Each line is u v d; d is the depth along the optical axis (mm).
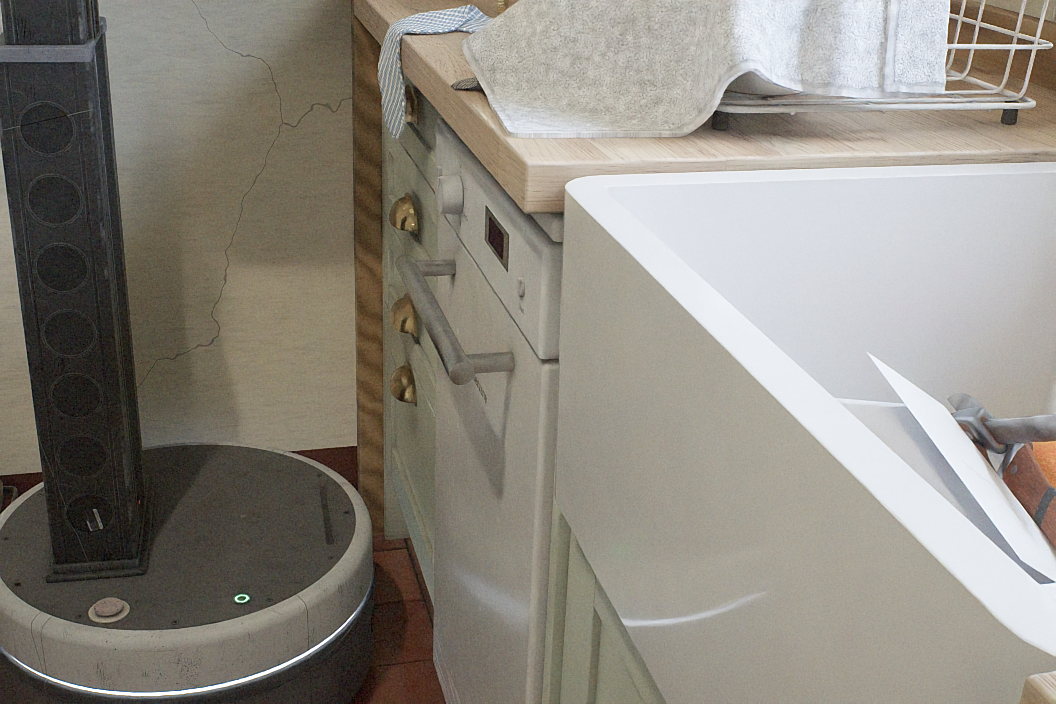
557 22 1060
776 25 972
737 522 643
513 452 1137
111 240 1468
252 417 2026
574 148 965
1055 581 753
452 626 1497
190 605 1527
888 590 500
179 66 1785
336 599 1597
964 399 1008
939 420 889
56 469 1511
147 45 1762
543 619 1119
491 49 1101
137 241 1867
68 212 1394
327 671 1617
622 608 845
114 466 1527
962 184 988
